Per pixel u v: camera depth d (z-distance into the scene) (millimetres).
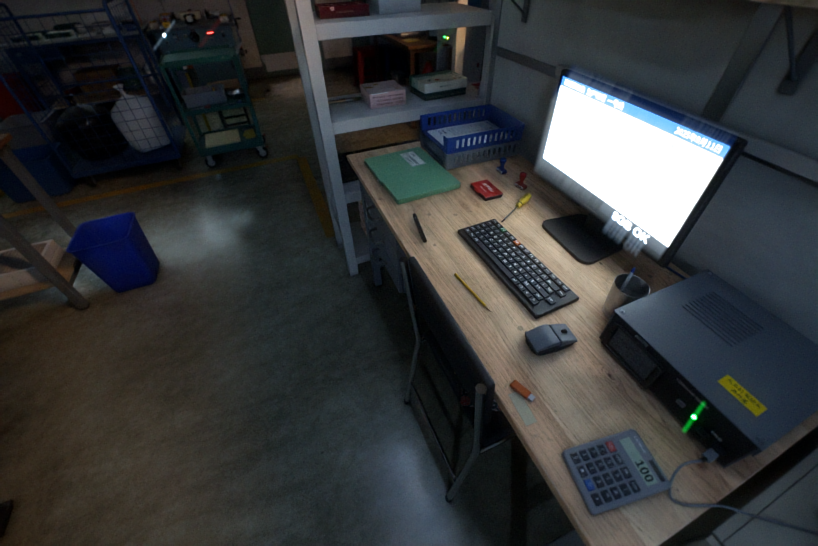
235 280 1967
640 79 897
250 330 1713
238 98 2856
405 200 1159
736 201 775
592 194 930
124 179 2844
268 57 4777
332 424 1377
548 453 596
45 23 3703
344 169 1669
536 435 619
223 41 3929
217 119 3795
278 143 3301
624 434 599
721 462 567
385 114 1468
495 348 753
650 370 651
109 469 1249
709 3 712
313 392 1476
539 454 595
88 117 2546
